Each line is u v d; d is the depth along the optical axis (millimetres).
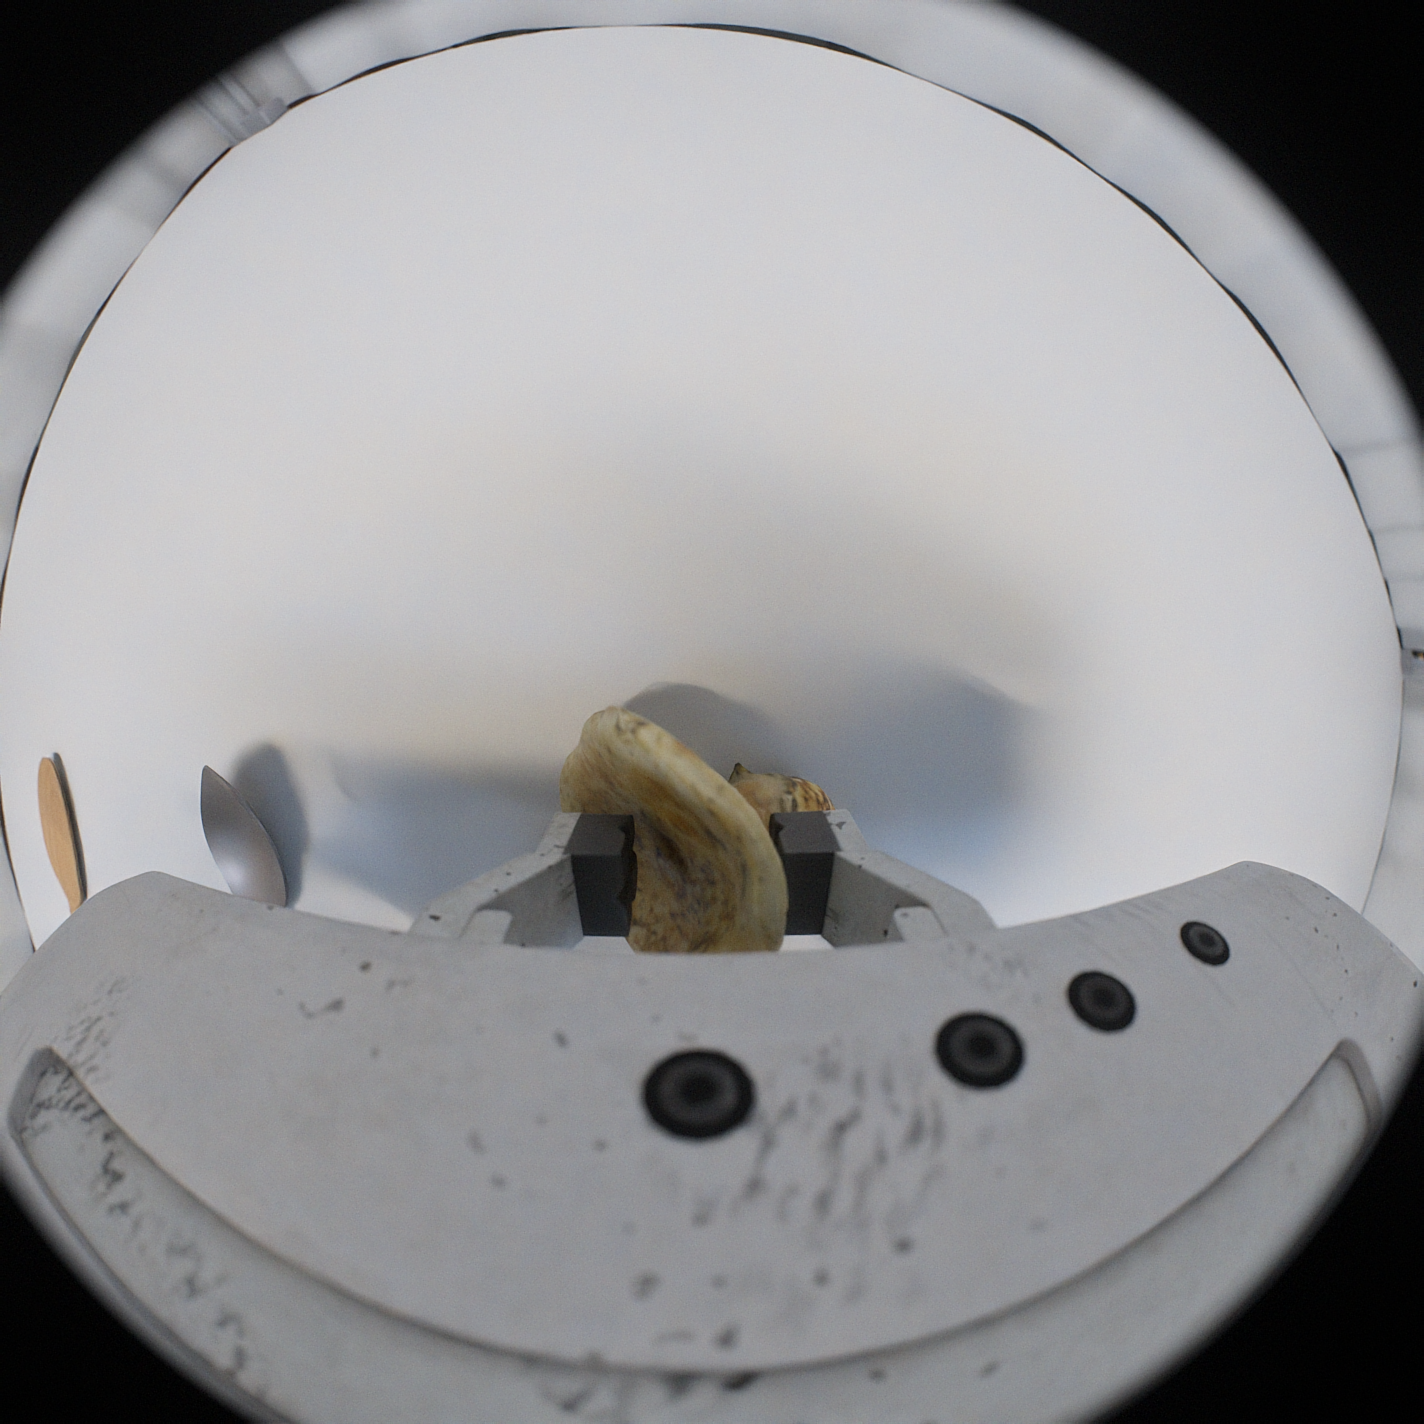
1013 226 87
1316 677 110
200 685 111
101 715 111
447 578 108
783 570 108
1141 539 105
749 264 96
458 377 101
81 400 84
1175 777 116
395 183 84
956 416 102
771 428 104
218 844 113
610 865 79
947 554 108
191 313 87
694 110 81
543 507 106
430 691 112
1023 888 120
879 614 110
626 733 75
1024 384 100
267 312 92
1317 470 89
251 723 112
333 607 109
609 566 108
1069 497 105
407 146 79
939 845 117
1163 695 112
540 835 116
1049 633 110
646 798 88
